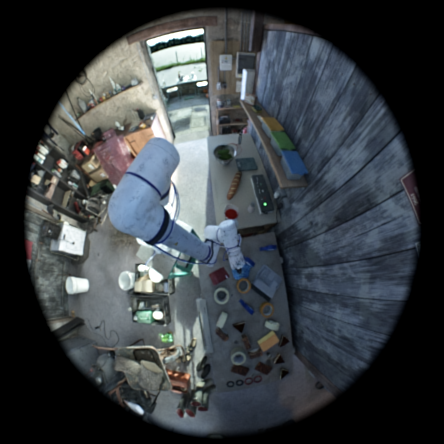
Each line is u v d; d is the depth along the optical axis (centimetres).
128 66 97.3
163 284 161.6
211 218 205.1
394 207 19.9
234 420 89.7
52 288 114.8
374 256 28.2
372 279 28.2
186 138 273.9
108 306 153.5
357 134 27.8
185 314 157.8
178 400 104.3
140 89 138.4
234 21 71.7
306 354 64.9
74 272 167.6
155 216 33.3
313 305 65.8
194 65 633.2
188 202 215.0
